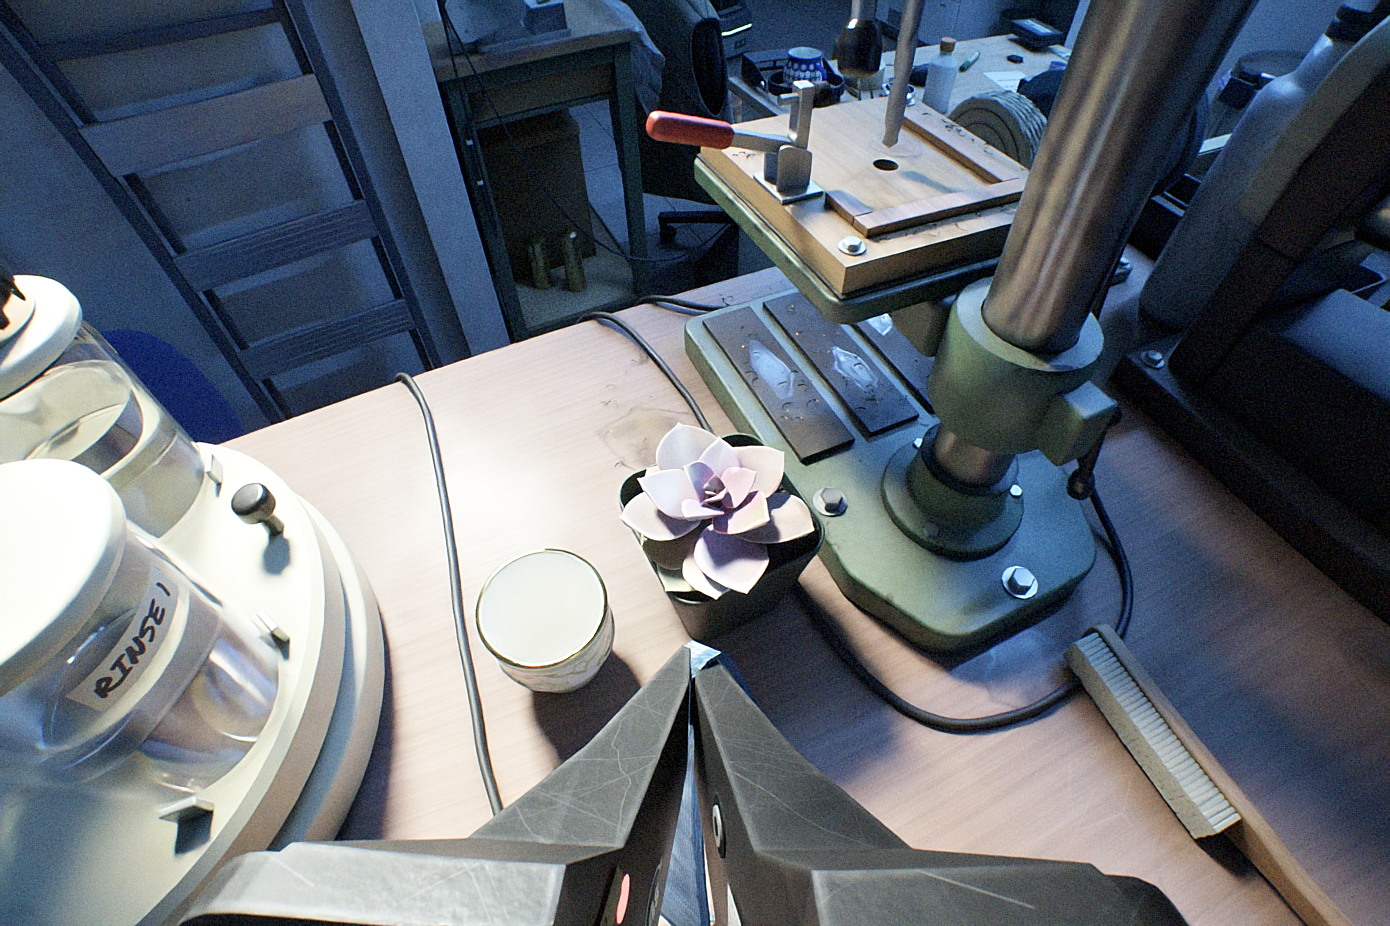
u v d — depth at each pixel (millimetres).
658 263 2311
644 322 581
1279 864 288
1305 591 395
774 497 339
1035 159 247
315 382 1540
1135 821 321
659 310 590
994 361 292
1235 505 439
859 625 401
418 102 1150
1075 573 383
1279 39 2229
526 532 452
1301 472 418
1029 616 397
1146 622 389
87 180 1047
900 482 417
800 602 412
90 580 192
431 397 536
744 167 364
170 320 1279
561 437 503
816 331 516
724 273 2260
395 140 1219
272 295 1339
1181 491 449
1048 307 272
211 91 1031
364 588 396
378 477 487
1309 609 388
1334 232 366
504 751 362
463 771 356
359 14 1008
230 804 269
